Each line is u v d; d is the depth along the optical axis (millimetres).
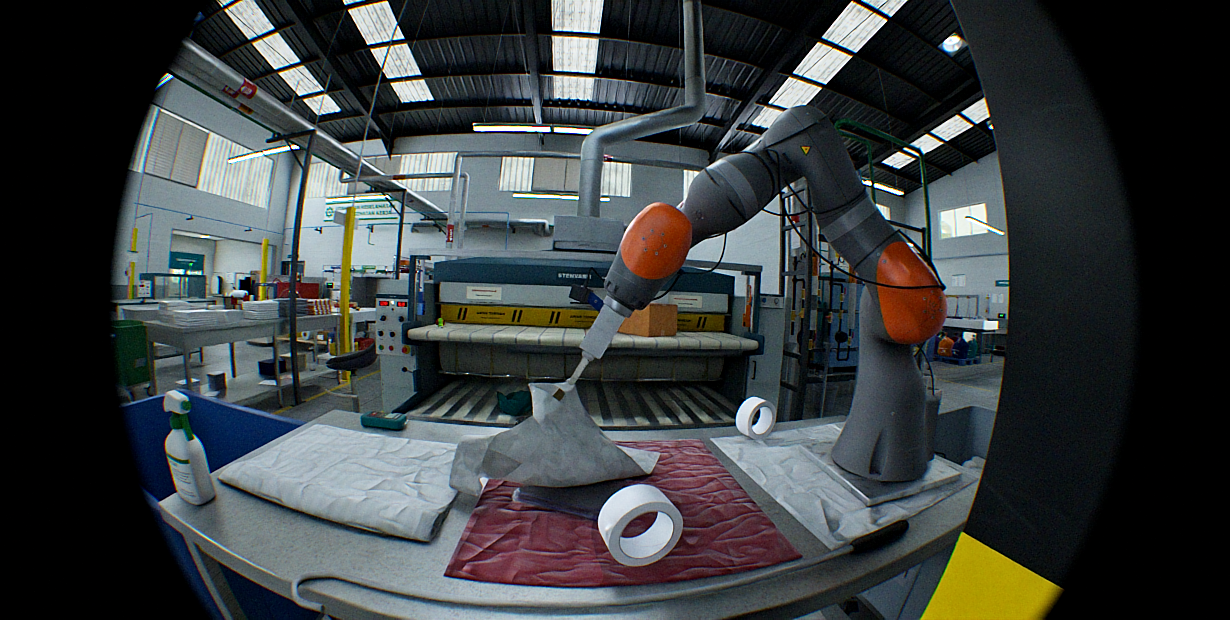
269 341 4964
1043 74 71
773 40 5965
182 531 191
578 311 2968
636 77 7594
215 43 3106
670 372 3091
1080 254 73
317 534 338
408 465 605
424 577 334
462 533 441
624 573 397
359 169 3771
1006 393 114
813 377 3107
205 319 1576
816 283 2645
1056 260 87
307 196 8896
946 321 7668
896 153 9210
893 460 563
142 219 2842
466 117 8867
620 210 10319
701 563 417
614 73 7462
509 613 307
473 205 9686
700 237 746
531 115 9067
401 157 9302
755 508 555
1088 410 64
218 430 705
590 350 639
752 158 648
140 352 1345
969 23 105
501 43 6259
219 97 1465
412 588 300
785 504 559
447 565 368
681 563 419
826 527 471
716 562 417
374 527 387
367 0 4221
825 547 423
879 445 596
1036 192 94
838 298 4488
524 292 2843
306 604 208
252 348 4561
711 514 546
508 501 554
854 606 898
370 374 4310
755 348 2524
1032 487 86
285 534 306
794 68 6679
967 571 107
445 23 5409
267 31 3780
